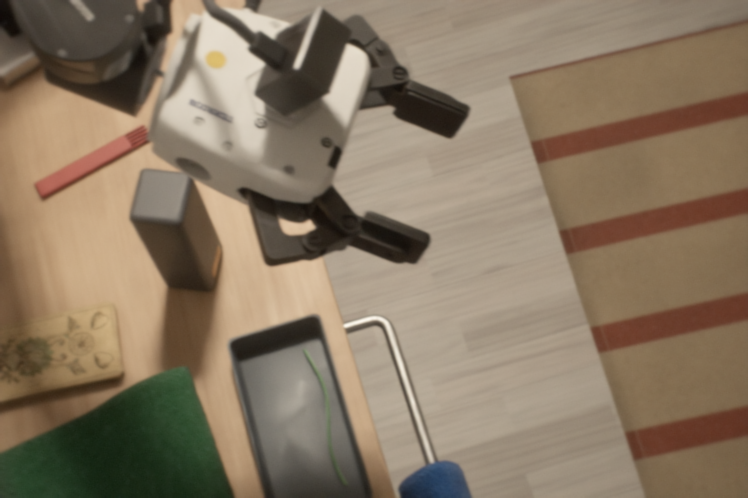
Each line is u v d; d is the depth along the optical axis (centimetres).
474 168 197.7
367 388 183.2
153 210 84.3
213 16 59.1
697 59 202.9
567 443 177.7
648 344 182.8
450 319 187.0
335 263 192.3
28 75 104.8
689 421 177.5
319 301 94.2
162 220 84.0
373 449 88.9
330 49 60.6
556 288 187.9
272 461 88.9
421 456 178.3
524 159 197.8
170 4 64.6
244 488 88.4
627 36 206.1
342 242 65.5
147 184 85.2
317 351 92.3
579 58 205.0
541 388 181.4
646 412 178.5
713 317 183.9
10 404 92.4
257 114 64.5
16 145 101.9
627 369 181.4
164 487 85.6
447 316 187.2
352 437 88.4
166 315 94.6
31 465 88.1
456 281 189.6
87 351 92.7
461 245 192.1
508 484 175.8
